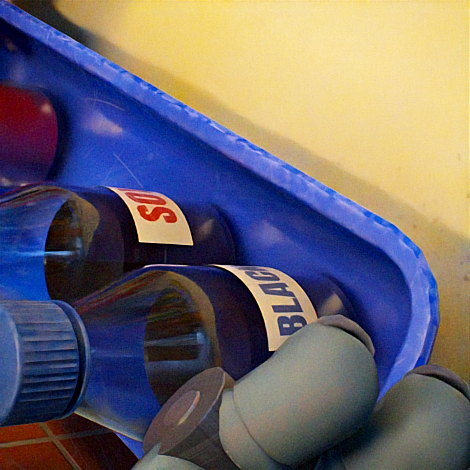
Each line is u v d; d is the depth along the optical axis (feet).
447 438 0.395
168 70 1.193
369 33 0.960
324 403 0.370
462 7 0.881
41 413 0.678
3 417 0.658
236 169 1.040
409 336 0.750
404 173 0.917
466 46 0.875
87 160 1.297
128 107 1.214
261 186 1.015
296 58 1.032
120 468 1.325
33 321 0.674
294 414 0.373
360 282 0.939
